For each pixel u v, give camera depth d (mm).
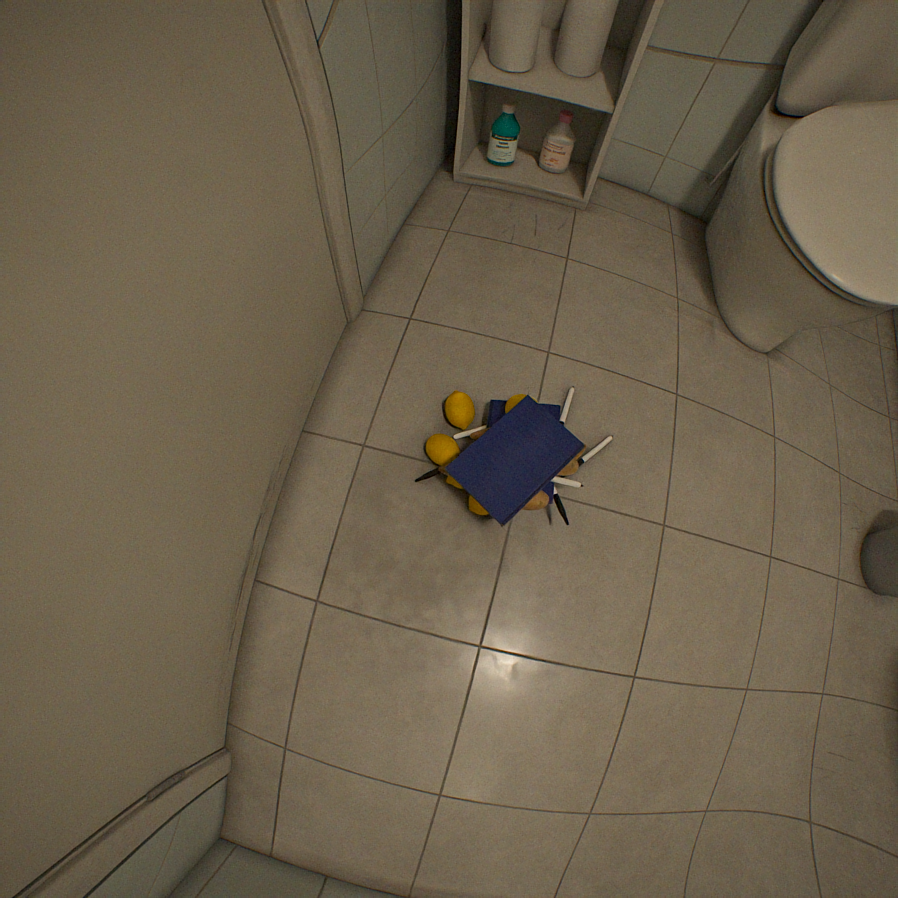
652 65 792
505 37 675
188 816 551
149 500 430
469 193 1086
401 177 854
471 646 826
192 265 360
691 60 778
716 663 843
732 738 805
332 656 804
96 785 370
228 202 362
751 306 893
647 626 854
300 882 637
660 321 1020
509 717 800
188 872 586
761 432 975
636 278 1048
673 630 855
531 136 1034
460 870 711
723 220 944
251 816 702
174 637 529
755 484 941
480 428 894
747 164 742
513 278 1014
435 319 972
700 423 962
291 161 432
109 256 256
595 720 807
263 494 777
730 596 878
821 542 925
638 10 733
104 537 346
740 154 802
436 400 928
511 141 942
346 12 428
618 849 735
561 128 887
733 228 863
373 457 893
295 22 355
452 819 743
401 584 843
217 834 668
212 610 652
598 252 1059
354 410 912
